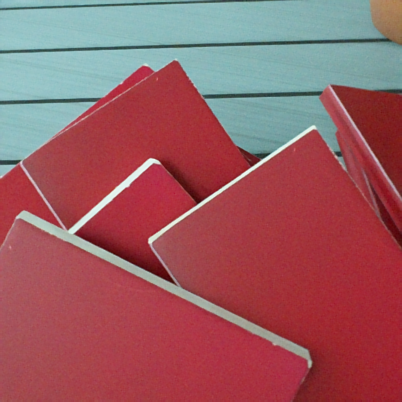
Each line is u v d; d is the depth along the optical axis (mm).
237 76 772
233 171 489
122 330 434
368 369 449
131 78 557
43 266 433
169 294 434
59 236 434
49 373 432
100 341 433
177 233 449
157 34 835
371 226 449
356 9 853
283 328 449
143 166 484
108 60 803
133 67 792
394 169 562
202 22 848
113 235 465
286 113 726
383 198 553
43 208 518
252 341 435
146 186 469
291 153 449
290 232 450
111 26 851
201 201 487
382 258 449
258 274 449
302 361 434
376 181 561
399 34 785
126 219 467
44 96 764
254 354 434
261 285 449
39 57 814
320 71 772
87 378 433
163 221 469
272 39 818
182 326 434
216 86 762
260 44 813
